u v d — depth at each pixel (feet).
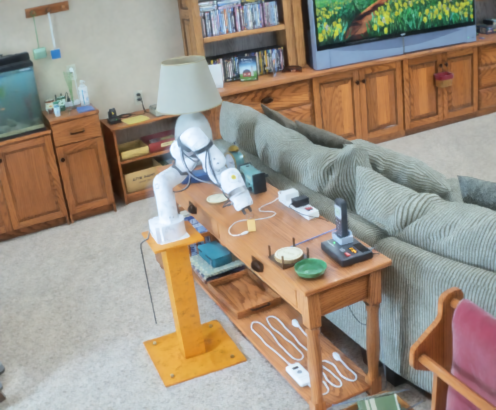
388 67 17.389
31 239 14.633
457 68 18.484
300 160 9.842
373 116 17.676
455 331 5.499
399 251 7.707
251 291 10.444
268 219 8.620
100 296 11.937
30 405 9.117
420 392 8.564
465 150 16.948
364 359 9.255
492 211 7.525
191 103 9.889
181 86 9.843
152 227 9.061
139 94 16.205
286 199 8.808
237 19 15.935
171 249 8.921
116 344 10.440
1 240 14.682
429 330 5.649
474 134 18.068
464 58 18.511
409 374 8.102
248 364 9.624
